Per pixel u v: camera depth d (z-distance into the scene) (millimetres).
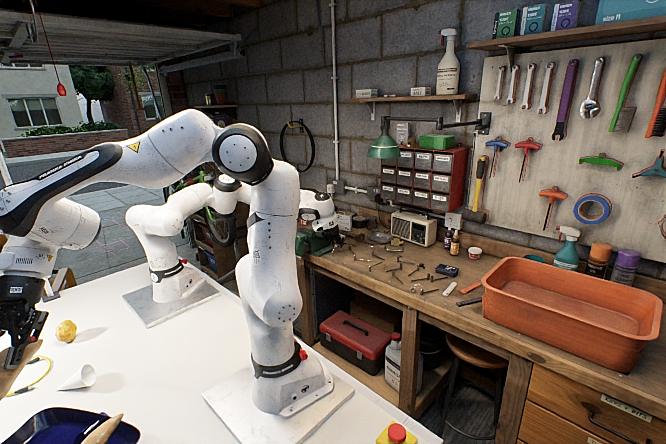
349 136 2209
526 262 1354
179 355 1107
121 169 633
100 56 2987
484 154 1597
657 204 1217
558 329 1063
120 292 1494
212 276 3383
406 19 1730
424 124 1815
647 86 1156
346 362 2005
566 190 1403
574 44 1291
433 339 1817
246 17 2625
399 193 1893
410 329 1483
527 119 1434
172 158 660
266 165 665
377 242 1932
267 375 840
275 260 737
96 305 1404
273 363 833
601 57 1197
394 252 1802
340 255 1792
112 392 974
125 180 650
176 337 1192
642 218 1257
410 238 1894
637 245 1288
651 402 904
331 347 2072
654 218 1233
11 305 660
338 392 924
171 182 703
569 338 1049
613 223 1322
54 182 602
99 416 855
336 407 884
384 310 2141
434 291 1433
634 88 1179
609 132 1258
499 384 1471
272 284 720
